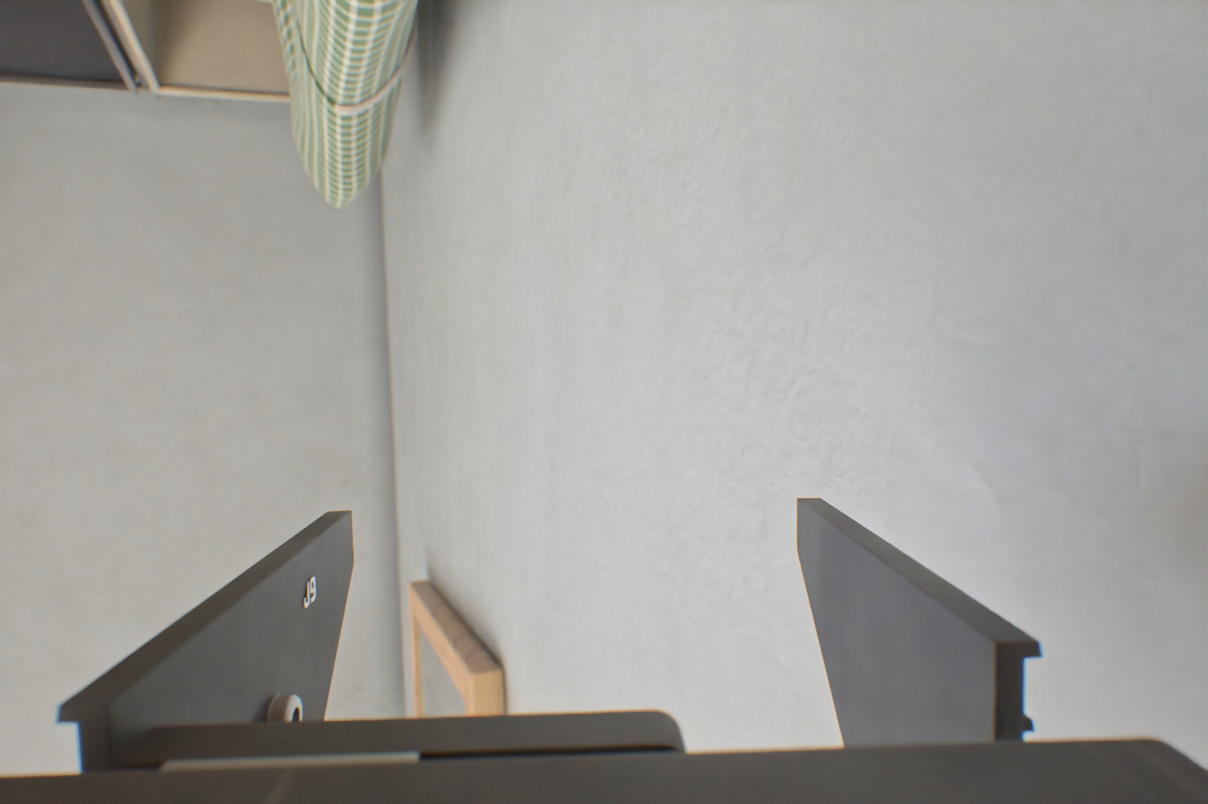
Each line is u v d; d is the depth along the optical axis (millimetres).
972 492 160
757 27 228
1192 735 121
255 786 62
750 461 242
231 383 1303
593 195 365
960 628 89
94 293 1249
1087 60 133
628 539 340
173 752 74
